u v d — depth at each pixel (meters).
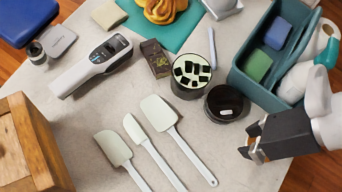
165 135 0.641
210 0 0.768
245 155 0.422
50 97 0.647
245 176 0.620
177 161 0.620
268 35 0.744
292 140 0.353
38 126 0.477
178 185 0.591
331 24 0.652
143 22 0.757
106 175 0.591
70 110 0.640
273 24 0.763
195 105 0.677
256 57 0.709
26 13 0.690
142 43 0.705
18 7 0.696
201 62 0.627
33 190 0.395
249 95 0.675
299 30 0.735
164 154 0.623
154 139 0.634
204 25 0.776
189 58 0.628
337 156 1.444
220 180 0.612
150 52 0.697
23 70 0.667
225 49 0.752
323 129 0.318
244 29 0.787
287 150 0.369
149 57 0.692
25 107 0.445
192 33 0.761
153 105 0.652
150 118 0.636
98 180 0.585
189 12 0.788
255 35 0.750
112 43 0.656
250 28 0.791
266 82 0.720
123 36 0.667
